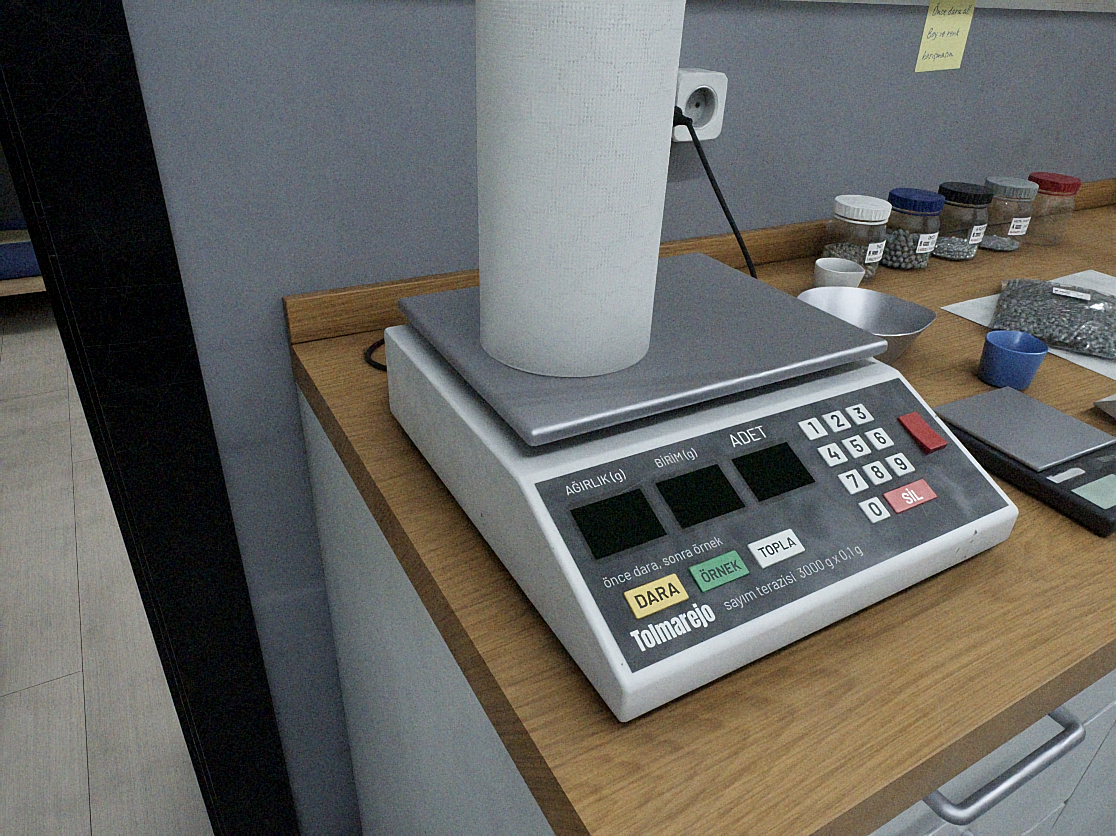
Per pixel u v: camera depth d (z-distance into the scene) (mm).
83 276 616
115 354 654
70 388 2444
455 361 479
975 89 1074
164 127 611
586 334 447
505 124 401
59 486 2001
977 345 801
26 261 2737
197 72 605
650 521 409
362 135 689
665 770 357
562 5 363
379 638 661
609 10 364
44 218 597
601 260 427
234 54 612
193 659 833
